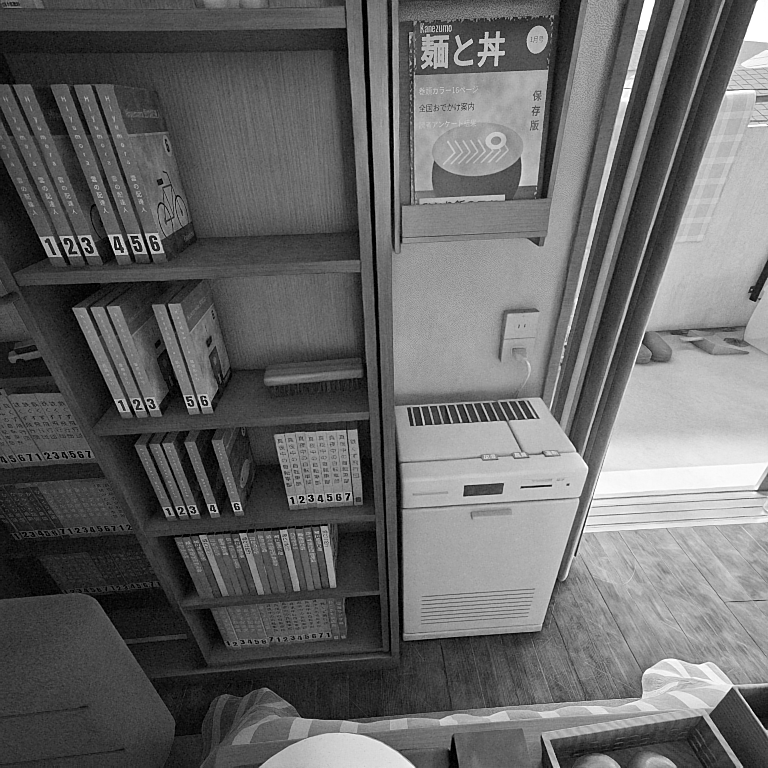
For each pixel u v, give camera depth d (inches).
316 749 15.46
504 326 36.06
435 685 38.91
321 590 34.31
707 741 20.17
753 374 81.49
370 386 23.69
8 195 19.57
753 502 55.63
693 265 92.90
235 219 24.18
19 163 17.87
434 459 32.18
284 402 25.77
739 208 87.11
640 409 73.17
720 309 98.97
